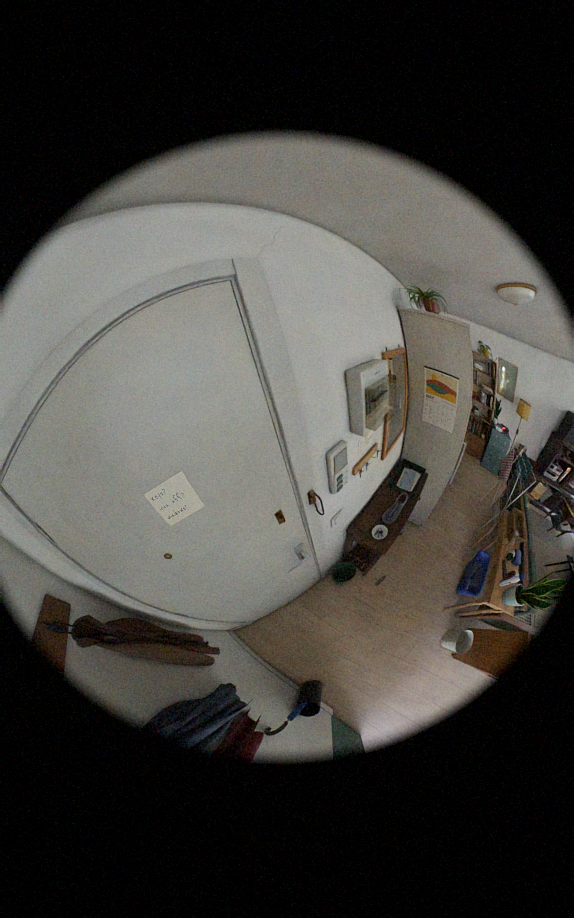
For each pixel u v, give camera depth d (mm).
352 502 905
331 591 1202
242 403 349
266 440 416
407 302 807
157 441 266
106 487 203
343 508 852
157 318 176
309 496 575
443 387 712
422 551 1122
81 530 129
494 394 699
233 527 444
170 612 370
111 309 81
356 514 1052
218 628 726
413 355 800
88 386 127
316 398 468
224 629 801
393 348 703
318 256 266
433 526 1278
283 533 598
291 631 867
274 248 198
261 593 736
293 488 537
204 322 237
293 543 674
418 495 983
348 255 307
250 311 264
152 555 302
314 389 453
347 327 449
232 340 286
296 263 257
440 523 1244
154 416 249
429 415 925
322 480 621
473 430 1456
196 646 262
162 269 104
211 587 479
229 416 342
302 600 1189
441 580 640
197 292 194
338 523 898
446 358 571
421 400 936
